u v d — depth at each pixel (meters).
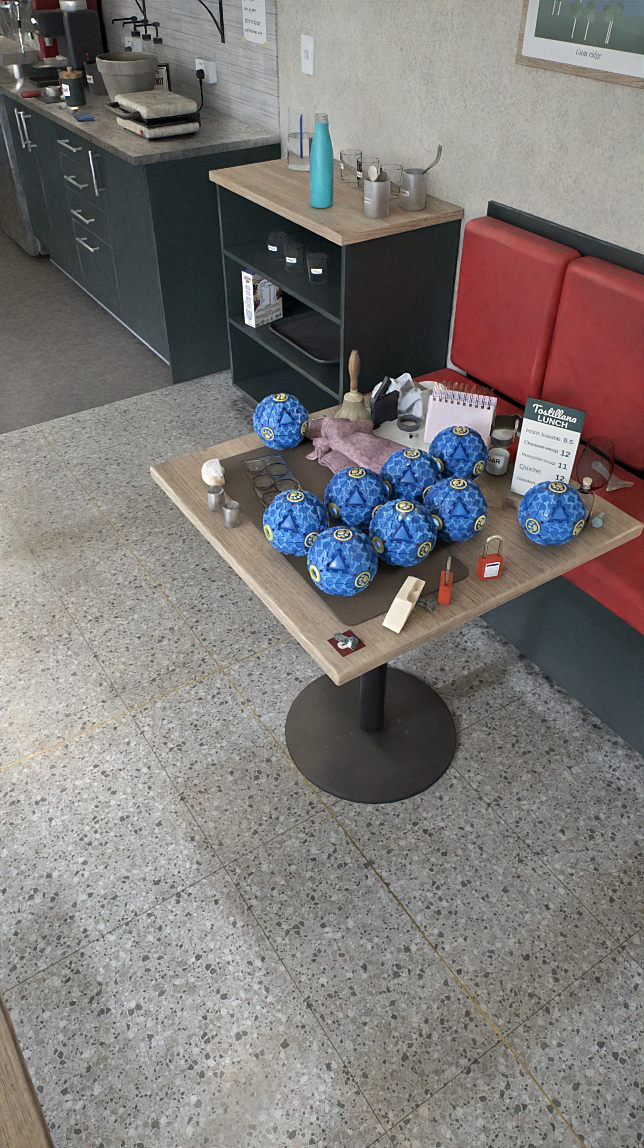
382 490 1.451
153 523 2.758
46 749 2.038
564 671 2.155
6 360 3.706
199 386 3.509
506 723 2.097
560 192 2.170
